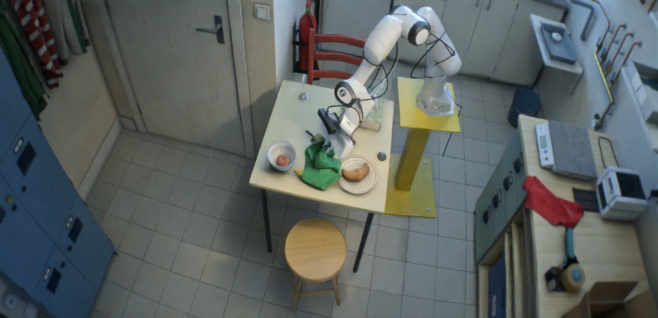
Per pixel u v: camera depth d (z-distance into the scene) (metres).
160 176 2.720
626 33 1.855
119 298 2.138
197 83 2.454
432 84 2.046
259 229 2.504
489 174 2.791
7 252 1.291
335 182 1.867
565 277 1.351
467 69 3.322
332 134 1.842
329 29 3.386
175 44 2.277
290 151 1.926
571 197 1.639
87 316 1.933
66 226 1.739
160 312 2.115
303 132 2.049
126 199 2.585
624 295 1.140
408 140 2.424
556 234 1.522
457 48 3.212
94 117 2.590
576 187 1.673
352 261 2.382
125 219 2.488
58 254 1.673
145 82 2.568
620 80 1.894
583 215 1.573
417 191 2.689
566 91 2.631
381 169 1.917
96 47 2.453
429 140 2.985
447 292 2.242
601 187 1.596
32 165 1.462
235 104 2.501
